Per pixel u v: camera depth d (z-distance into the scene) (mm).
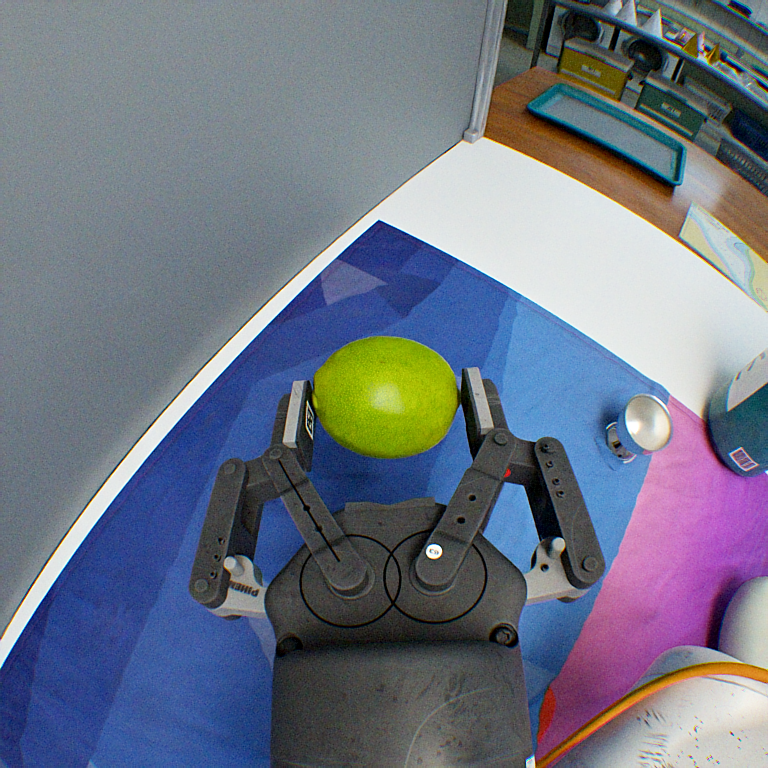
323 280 428
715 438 333
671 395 375
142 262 252
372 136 389
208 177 258
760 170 1716
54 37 99
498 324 407
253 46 207
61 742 194
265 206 329
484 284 430
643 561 301
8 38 77
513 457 152
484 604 110
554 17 2617
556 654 269
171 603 281
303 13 214
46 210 163
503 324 407
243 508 160
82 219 189
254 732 236
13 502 226
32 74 104
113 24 121
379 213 478
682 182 792
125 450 335
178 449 343
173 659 259
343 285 425
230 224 307
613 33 2438
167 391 351
